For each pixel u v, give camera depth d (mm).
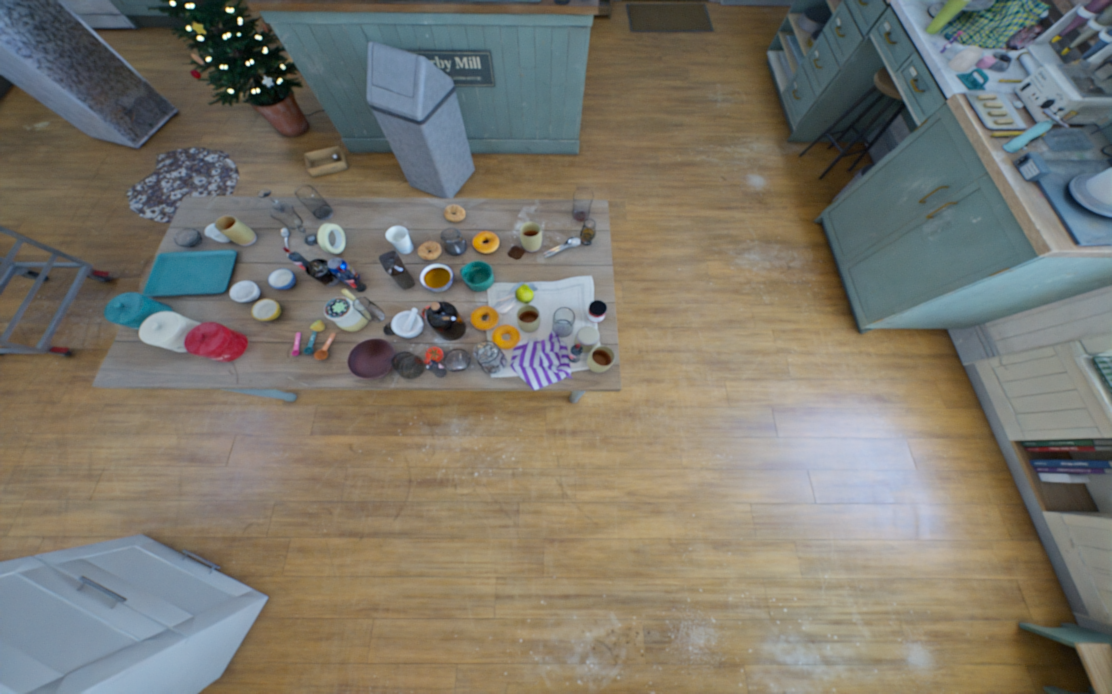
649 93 2862
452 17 1798
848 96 2335
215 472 1798
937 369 2022
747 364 2026
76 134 2656
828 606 1606
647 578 1642
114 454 1826
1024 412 1770
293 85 2287
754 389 1973
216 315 1246
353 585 1625
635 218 2401
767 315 2140
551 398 1947
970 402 1953
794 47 2694
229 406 1920
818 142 2673
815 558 1675
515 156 2602
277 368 1176
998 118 1488
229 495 1759
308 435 1867
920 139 1709
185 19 1870
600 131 2701
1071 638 1454
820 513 1746
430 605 1599
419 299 1274
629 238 2341
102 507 1736
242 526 1710
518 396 1950
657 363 2025
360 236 1372
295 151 2607
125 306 1150
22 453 1825
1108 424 1501
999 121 1463
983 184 1457
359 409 1919
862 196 2021
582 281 1304
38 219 2368
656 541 1697
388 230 1273
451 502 1754
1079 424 1588
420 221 1400
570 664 1525
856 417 1919
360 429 1880
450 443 1857
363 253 1344
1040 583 1644
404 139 2037
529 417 1908
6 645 999
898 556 1680
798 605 1607
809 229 2377
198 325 1128
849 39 2116
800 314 2144
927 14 1762
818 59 2345
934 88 1644
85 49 2215
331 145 2631
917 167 1722
